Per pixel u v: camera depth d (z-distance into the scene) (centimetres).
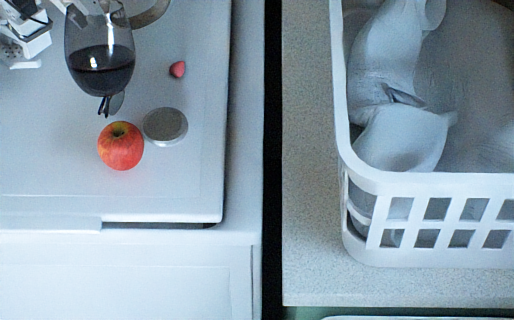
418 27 144.1
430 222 114.7
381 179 104.3
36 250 134.2
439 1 148.5
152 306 149.3
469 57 144.4
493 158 133.9
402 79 140.0
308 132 141.1
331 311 129.4
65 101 141.2
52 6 153.6
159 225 132.4
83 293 145.5
